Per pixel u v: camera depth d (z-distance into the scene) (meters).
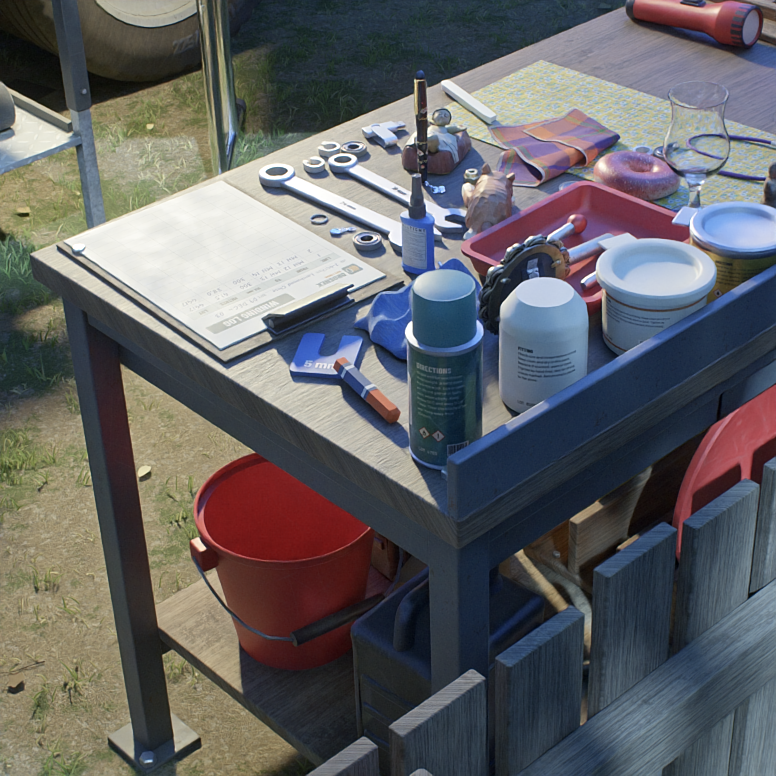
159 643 2.125
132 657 2.113
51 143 3.144
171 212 1.873
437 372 1.408
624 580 1.378
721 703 1.496
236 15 4.086
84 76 3.111
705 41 2.241
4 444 2.786
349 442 1.506
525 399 1.520
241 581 1.952
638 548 1.387
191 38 4.017
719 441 1.978
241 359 1.626
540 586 2.155
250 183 1.939
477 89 2.137
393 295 1.665
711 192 1.877
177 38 3.994
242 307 1.697
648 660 1.464
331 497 1.673
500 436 1.403
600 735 1.409
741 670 1.497
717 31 2.205
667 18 2.262
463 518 1.411
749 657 1.498
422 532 1.500
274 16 4.356
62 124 3.186
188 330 1.667
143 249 1.804
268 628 1.993
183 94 3.970
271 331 1.656
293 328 1.663
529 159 1.938
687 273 1.591
